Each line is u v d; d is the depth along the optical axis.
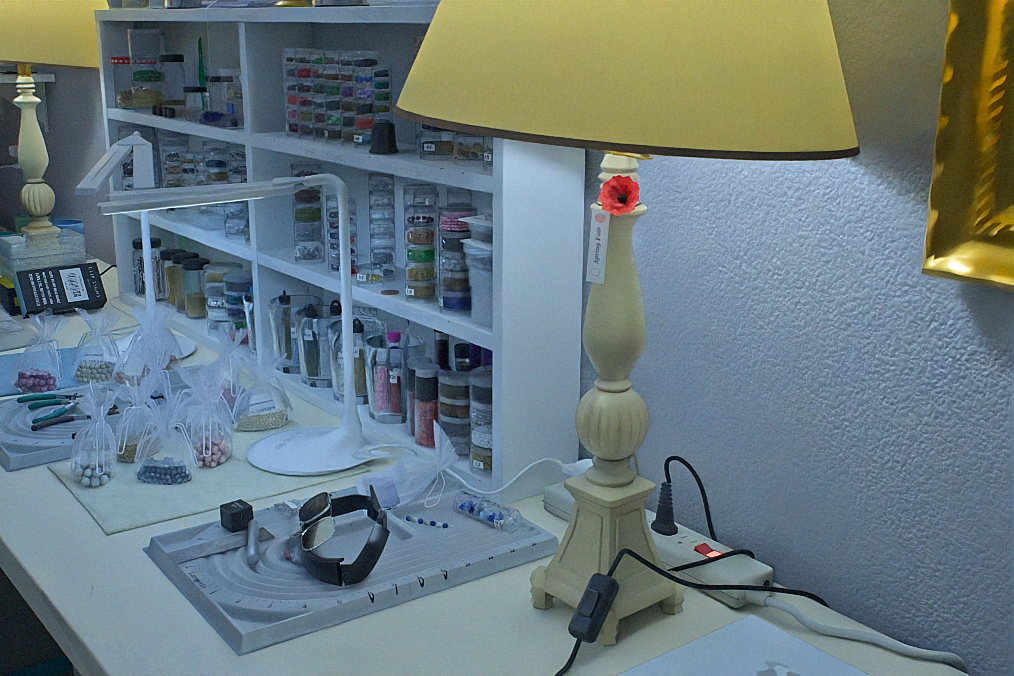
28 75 2.055
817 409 1.024
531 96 0.747
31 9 1.932
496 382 1.195
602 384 0.947
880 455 0.978
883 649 0.948
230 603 0.988
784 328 1.039
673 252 1.135
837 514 1.024
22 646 2.039
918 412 0.941
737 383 1.095
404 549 1.091
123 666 0.917
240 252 1.654
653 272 1.162
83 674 0.966
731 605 1.010
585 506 0.976
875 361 0.967
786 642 0.941
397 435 1.380
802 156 0.763
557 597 0.987
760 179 1.034
